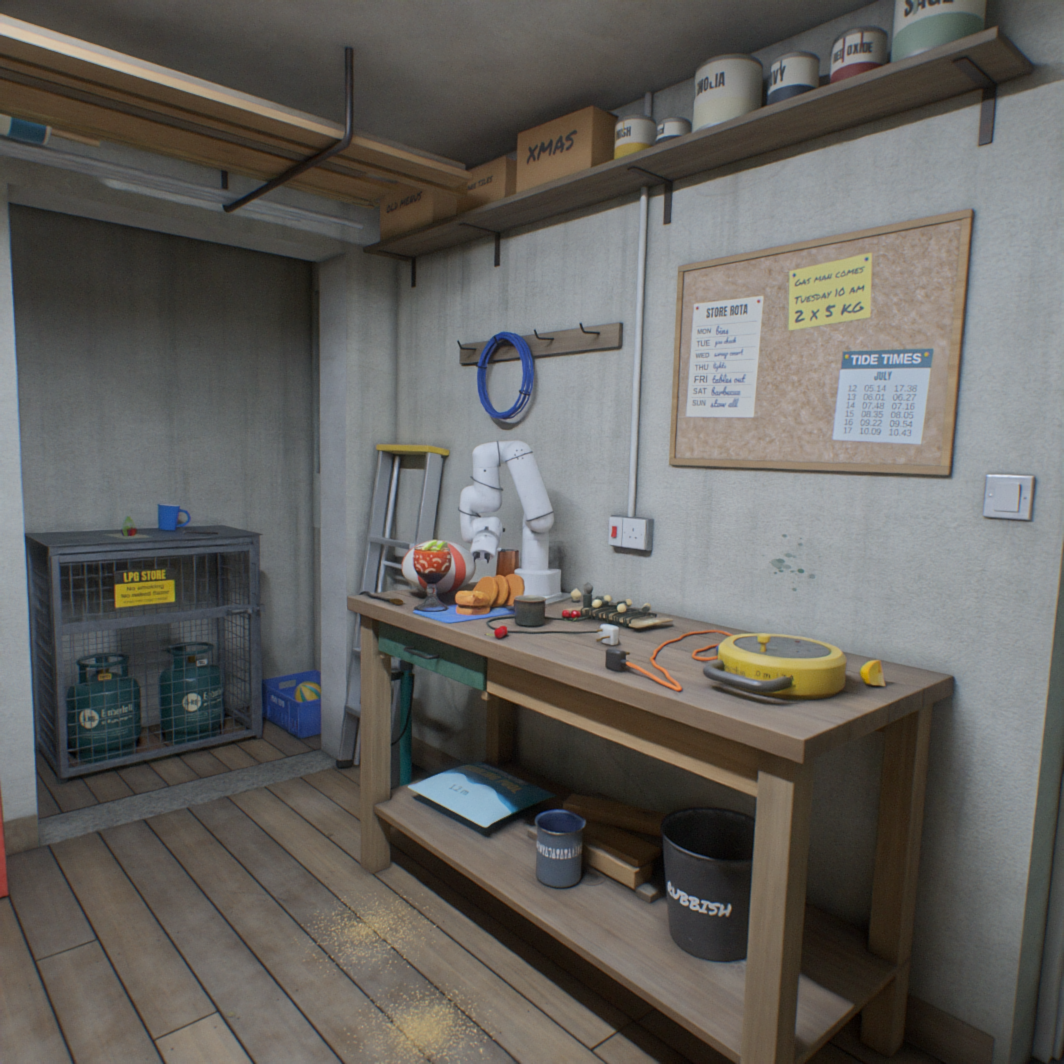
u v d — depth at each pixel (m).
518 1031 1.785
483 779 2.398
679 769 2.240
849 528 1.824
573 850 1.961
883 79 1.539
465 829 2.263
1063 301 1.486
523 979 1.961
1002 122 1.545
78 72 1.685
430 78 2.118
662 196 2.171
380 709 2.381
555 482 2.557
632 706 1.599
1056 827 1.694
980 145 1.573
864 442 1.776
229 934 2.111
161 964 1.982
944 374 1.641
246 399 3.794
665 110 2.147
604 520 2.403
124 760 3.123
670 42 1.901
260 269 3.774
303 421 3.998
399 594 2.422
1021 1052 1.694
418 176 2.273
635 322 2.268
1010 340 1.556
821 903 1.932
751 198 1.966
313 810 2.841
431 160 2.195
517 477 2.242
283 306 3.868
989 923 1.646
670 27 1.834
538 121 2.375
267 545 3.940
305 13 1.816
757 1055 1.398
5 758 2.451
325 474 3.256
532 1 1.743
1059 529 1.511
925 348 1.667
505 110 2.305
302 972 1.966
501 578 2.235
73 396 3.310
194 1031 1.760
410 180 2.308
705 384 2.087
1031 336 1.528
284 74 2.117
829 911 1.917
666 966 1.680
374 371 3.163
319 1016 1.815
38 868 2.409
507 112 2.318
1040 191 1.503
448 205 2.706
